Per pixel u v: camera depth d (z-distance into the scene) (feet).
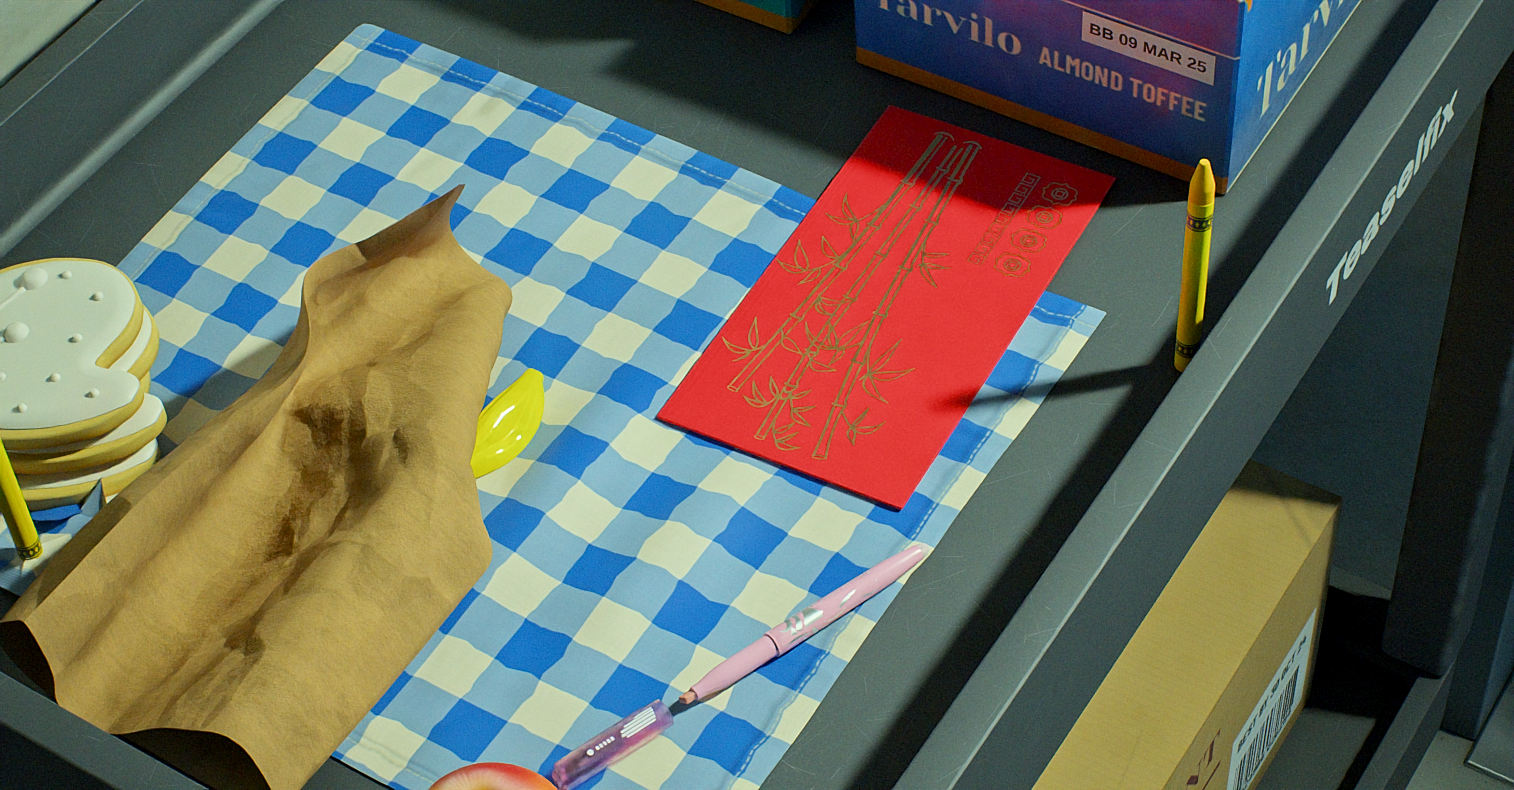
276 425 2.937
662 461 2.913
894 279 3.069
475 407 2.875
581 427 2.935
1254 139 3.157
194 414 2.998
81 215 3.231
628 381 2.985
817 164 3.215
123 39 3.265
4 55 3.354
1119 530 2.628
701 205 3.175
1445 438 4.483
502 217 3.181
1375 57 3.289
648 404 2.963
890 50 3.280
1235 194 3.142
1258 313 2.811
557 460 2.902
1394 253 4.858
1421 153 3.138
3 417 2.870
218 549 2.852
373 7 3.460
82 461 2.889
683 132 3.266
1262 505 4.652
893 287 3.061
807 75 3.323
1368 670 5.120
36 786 2.615
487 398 2.989
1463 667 5.516
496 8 3.444
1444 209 4.720
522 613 2.785
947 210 3.140
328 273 2.889
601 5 3.436
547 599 2.796
